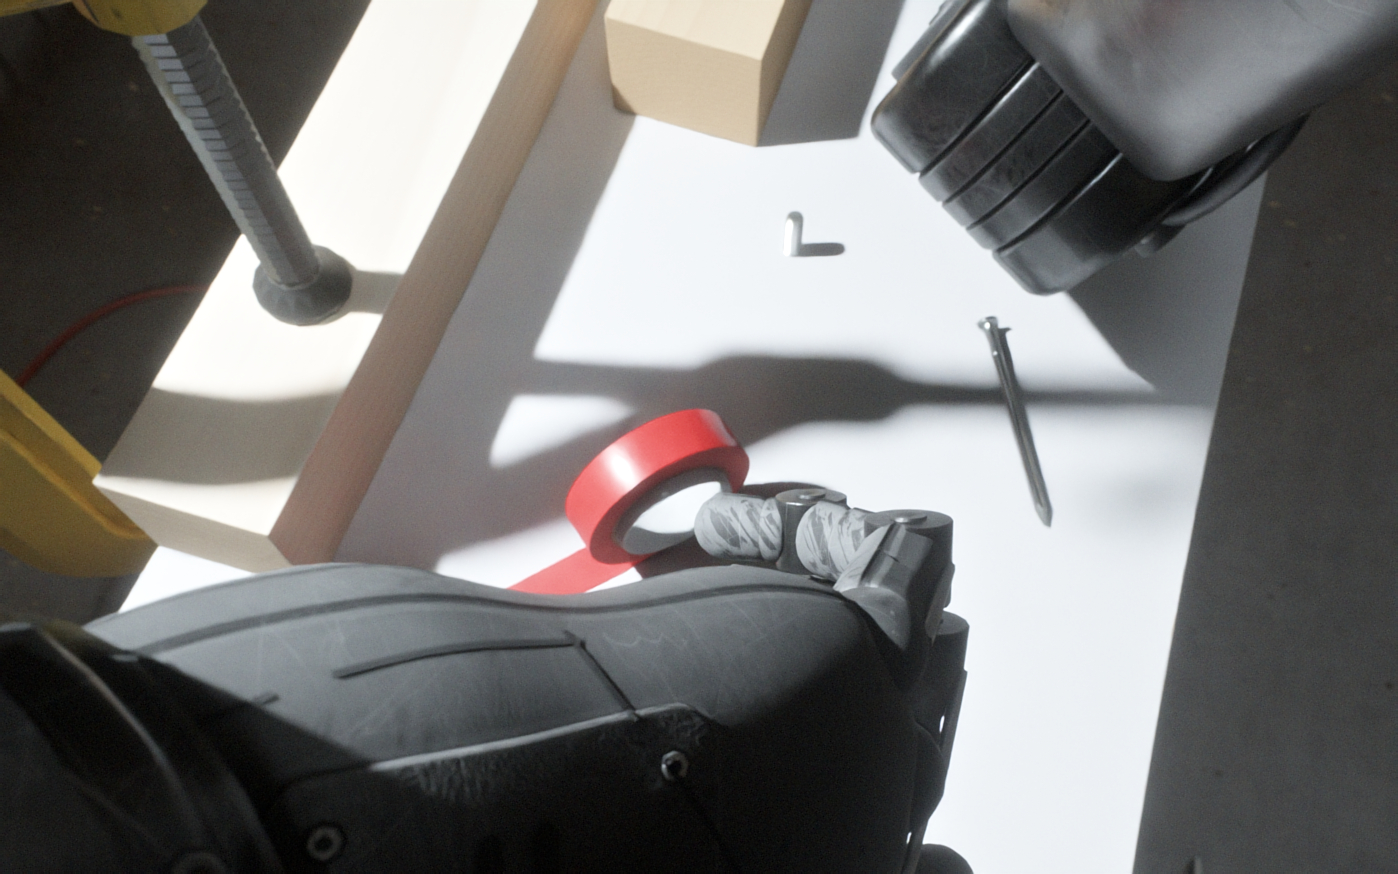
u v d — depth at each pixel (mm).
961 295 370
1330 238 1231
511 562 331
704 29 361
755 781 113
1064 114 278
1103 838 306
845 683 121
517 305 365
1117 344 365
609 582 329
